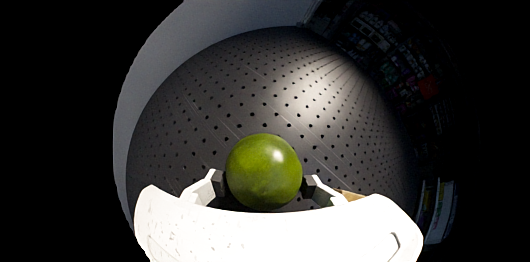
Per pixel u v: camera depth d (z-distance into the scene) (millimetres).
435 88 390
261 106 153
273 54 190
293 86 182
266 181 65
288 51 209
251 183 64
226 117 132
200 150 110
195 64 121
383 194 207
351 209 57
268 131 148
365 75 332
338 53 307
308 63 217
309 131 170
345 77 257
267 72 172
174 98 98
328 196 84
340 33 914
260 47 185
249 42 180
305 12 220
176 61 79
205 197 59
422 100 928
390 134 281
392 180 235
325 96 202
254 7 99
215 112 127
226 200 109
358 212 55
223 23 99
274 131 151
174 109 97
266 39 201
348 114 214
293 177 75
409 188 301
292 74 189
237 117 137
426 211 404
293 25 289
